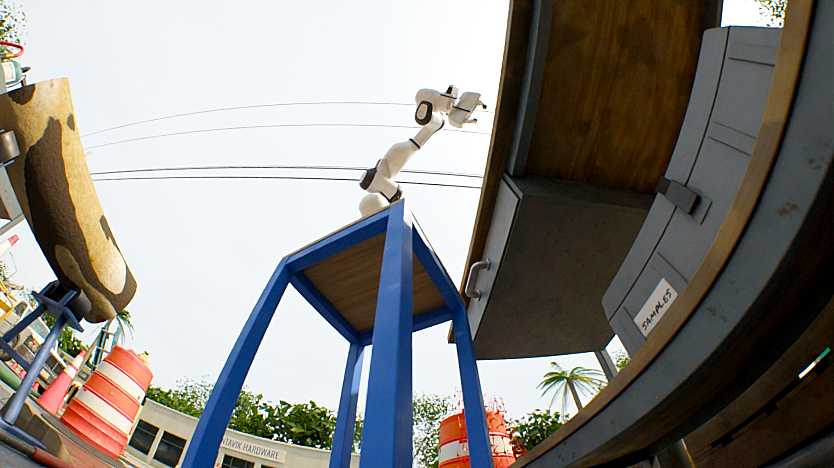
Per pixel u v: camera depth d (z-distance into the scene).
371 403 0.250
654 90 0.538
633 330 0.312
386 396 0.250
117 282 0.674
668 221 0.275
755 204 0.108
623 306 0.343
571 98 0.578
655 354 0.195
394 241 0.493
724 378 0.307
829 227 0.114
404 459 0.204
